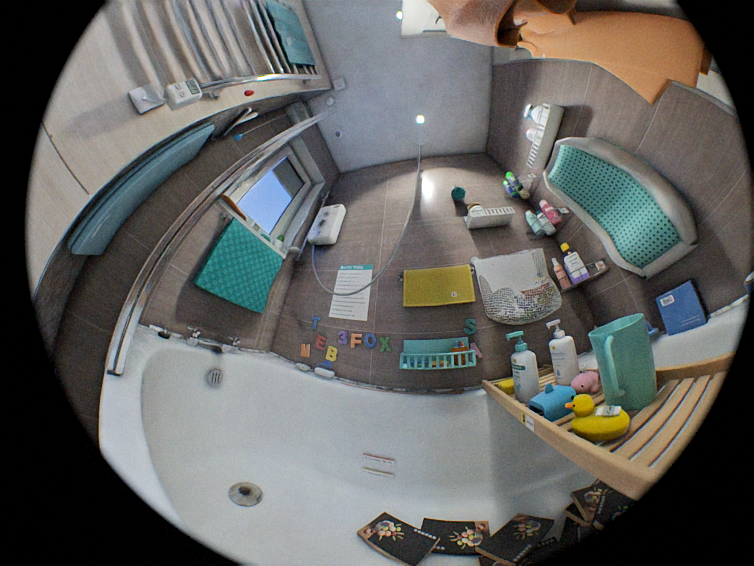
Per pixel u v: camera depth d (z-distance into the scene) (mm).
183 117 134
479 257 677
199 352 199
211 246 396
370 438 246
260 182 793
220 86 170
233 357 308
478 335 466
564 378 148
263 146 347
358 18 500
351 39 631
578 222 429
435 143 1338
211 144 364
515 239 677
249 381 306
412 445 216
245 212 686
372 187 1284
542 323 399
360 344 544
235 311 447
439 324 537
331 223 959
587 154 250
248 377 313
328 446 216
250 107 378
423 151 1419
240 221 549
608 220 242
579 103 253
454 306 568
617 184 185
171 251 120
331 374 438
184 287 258
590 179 279
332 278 791
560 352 194
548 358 305
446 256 728
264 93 376
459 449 176
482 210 715
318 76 602
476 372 379
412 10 226
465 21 165
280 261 705
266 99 409
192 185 311
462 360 371
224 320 383
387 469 156
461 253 717
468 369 395
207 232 383
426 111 1100
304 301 727
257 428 192
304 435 236
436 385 386
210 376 185
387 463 172
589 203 307
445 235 808
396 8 442
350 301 683
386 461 178
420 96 1000
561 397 91
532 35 170
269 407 280
